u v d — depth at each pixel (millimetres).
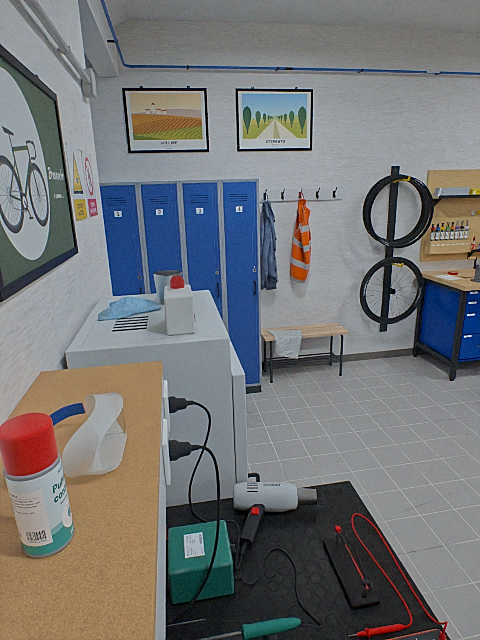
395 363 4125
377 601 804
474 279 3574
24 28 965
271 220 3562
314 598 826
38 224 949
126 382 840
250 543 937
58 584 401
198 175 3456
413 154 3712
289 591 843
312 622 779
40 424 411
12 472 400
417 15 3134
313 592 839
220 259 3197
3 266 735
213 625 779
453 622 1636
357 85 3460
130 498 515
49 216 1042
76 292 1299
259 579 872
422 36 3433
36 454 401
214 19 3119
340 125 3532
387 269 3971
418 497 2322
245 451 1225
